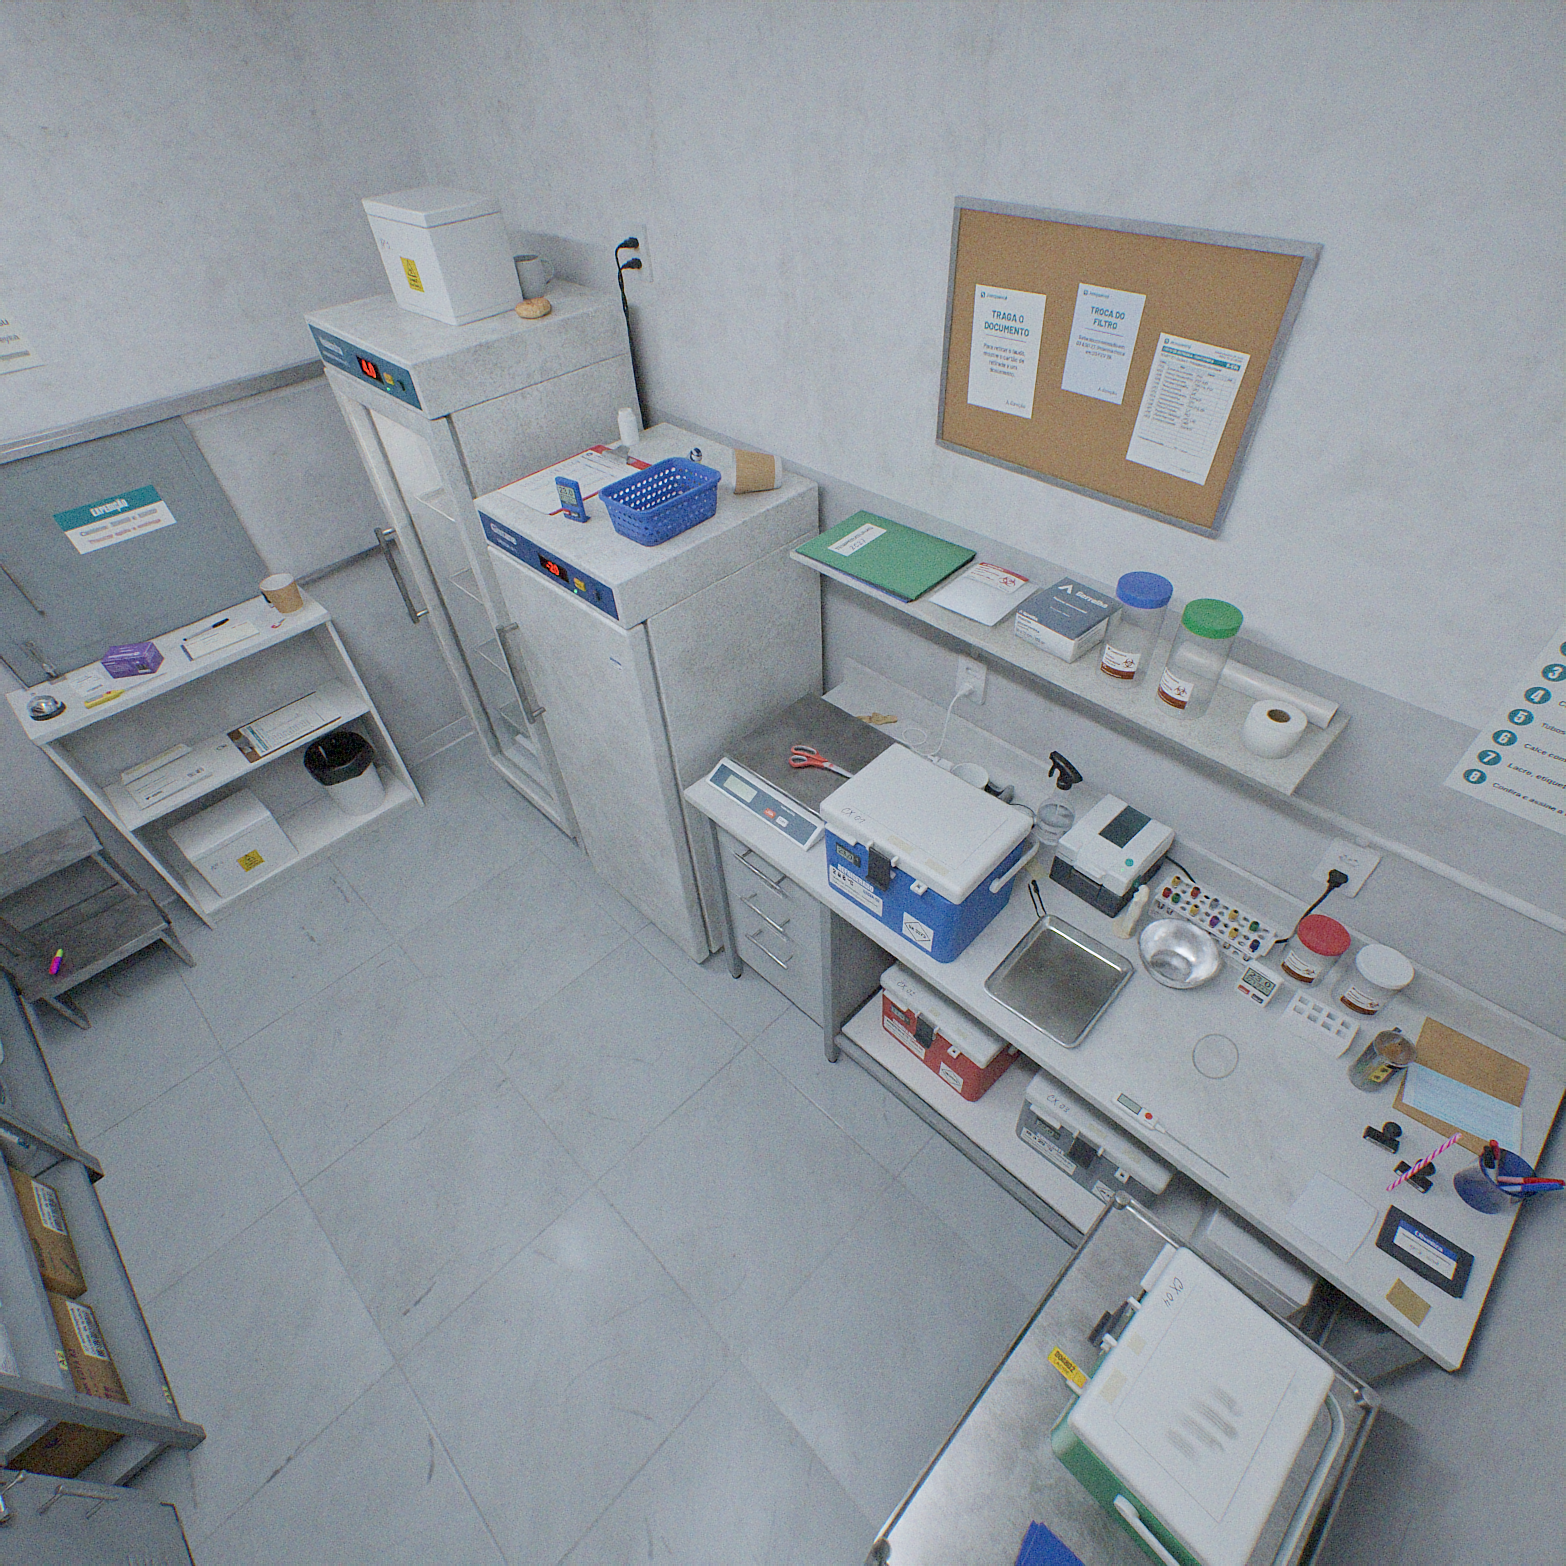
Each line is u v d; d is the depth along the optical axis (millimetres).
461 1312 2152
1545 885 1406
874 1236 2239
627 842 2637
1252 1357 1129
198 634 2697
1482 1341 1297
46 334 2214
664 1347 2080
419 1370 2068
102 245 2208
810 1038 2655
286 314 2546
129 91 2119
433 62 2320
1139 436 1470
